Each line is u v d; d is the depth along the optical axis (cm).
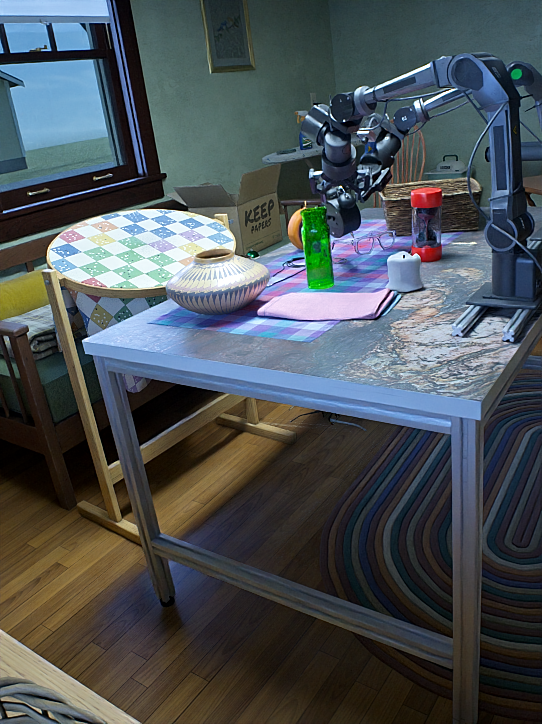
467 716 113.7
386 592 154.6
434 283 138.5
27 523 202.2
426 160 440.6
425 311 122.6
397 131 155.8
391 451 214.8
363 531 177.3
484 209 206.2
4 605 167.4
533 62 377.6
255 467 216.8
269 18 385.1
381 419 98.3
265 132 396.6
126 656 146.4
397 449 214.8
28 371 187.0
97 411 210.9
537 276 112.9
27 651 53.5
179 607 159.4
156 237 189.6
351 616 121.3
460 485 94.9
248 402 234.1
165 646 148.0
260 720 126.6
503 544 164.7
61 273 164.0
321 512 188.8
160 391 234.3
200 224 202.3
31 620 161.0
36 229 271.4
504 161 107.1
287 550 174.8
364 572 162.3
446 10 394.1
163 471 221.8
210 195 292.0
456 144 424.3
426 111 152.1
